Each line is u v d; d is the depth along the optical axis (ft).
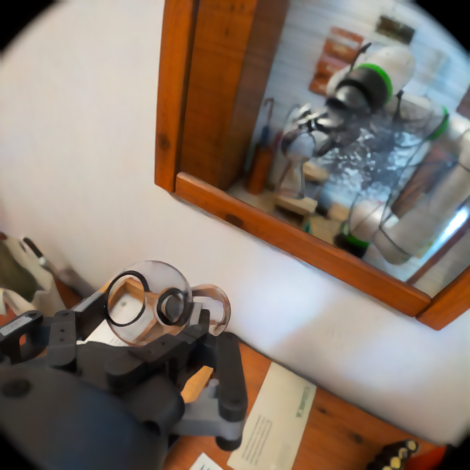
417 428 1.678
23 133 1.842
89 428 0.204
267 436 1.507
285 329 1.696
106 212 1.887
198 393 1.466
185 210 1.497
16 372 0.226
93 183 1.763
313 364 1.778
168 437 0.328
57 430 0.184
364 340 1.429
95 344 0.433
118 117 1.333
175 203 1.502
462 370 1.221
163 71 0.990
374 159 0.860
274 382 1.758
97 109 1.366
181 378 0.457
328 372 1.754
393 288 1.070
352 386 1.725
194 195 1.289
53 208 2.268
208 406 0.356
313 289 1.391
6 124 1.895
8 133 1.954
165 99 1.060
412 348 1.301
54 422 0.189
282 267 1.403
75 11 1.065
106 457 0.195
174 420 0.315
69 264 2.836
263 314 1.712
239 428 0.336
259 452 1.435
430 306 1.043
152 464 0.242
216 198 1.236
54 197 2.145
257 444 1.464
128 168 1.517
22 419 0.176
